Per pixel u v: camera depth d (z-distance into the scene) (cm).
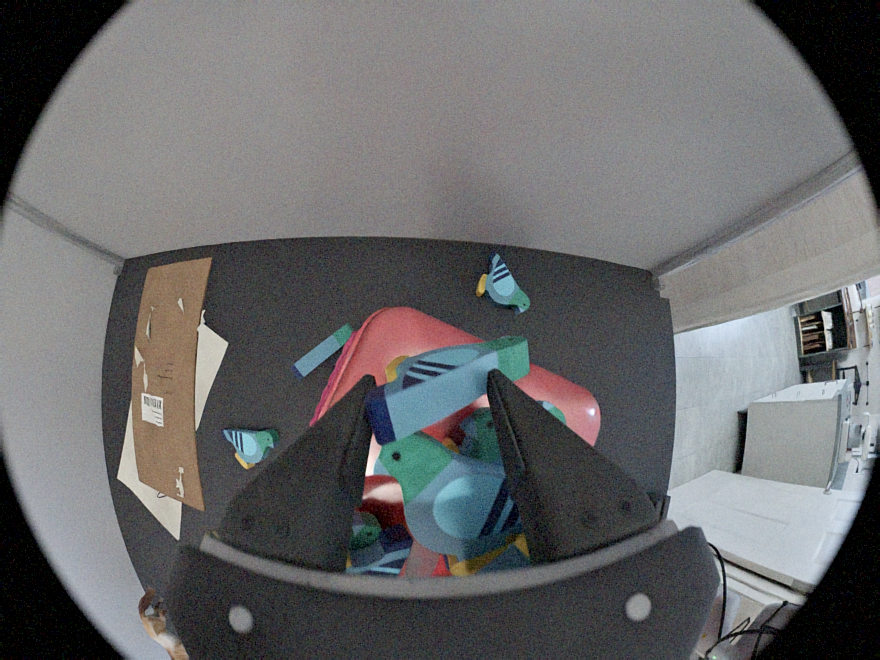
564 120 15.7
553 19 7.7
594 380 35.4
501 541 9.1
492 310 36.0
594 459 6.2
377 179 24.7
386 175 24.1
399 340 16.1
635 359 36.6
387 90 14.3
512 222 31.9
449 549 8.9
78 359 21.0
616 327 37.2
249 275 34.3
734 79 5.3
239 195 24.2
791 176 8.5
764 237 37.3
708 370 117.1
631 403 35.2
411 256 36.5
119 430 26.4
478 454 11.7
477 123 17.4
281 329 33.4
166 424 28.3
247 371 31.9
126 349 29.6
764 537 29.2
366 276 35.6
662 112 11.7
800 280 26.2
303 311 34.0
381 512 15.5
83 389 21.7
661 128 13.3
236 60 8.7
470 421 12.2
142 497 24.5
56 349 15.0
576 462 6.3
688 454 106.5
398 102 15.5
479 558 8.9
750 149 9.8
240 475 29.0
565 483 5.7
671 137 13.7
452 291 36.1
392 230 35.1
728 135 10.2
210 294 33.2
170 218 24.8
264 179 22.4
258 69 10.2
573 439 7.1
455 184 25.5
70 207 11.4
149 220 23.4
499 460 11.6
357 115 16.4
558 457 6.5
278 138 17.4
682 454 106.3
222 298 33.3
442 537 9.1
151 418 27.9
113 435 25.8
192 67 7.4
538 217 30.2
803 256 24.3
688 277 72.1
